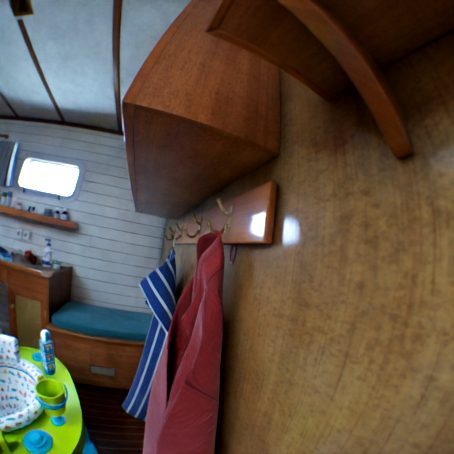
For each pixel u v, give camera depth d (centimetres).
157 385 29.9
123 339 95.7
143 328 109.2
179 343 33.5
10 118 93.2
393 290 10.6
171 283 68.4
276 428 15.6
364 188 14.6
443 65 5.4
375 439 6.3
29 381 35.3
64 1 26.6
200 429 20.5
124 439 52.2
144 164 37.9
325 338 15.2
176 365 31.8
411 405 5.6
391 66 10.4
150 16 47.7
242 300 30.6
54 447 16.9
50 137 116.9
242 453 18.1
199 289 33.6
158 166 38.5
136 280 146.3
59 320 80.1
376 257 12.7
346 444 8.0
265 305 25.0
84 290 126.6
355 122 15.6
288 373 17.8
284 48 13.5
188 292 35.1
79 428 28.0
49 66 60.7
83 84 84.4
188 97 22.4
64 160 123.6
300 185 23.1
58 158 121.0
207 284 31.8
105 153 140.5
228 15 10.6
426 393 5.2
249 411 21.0
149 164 37.8
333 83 16.1
